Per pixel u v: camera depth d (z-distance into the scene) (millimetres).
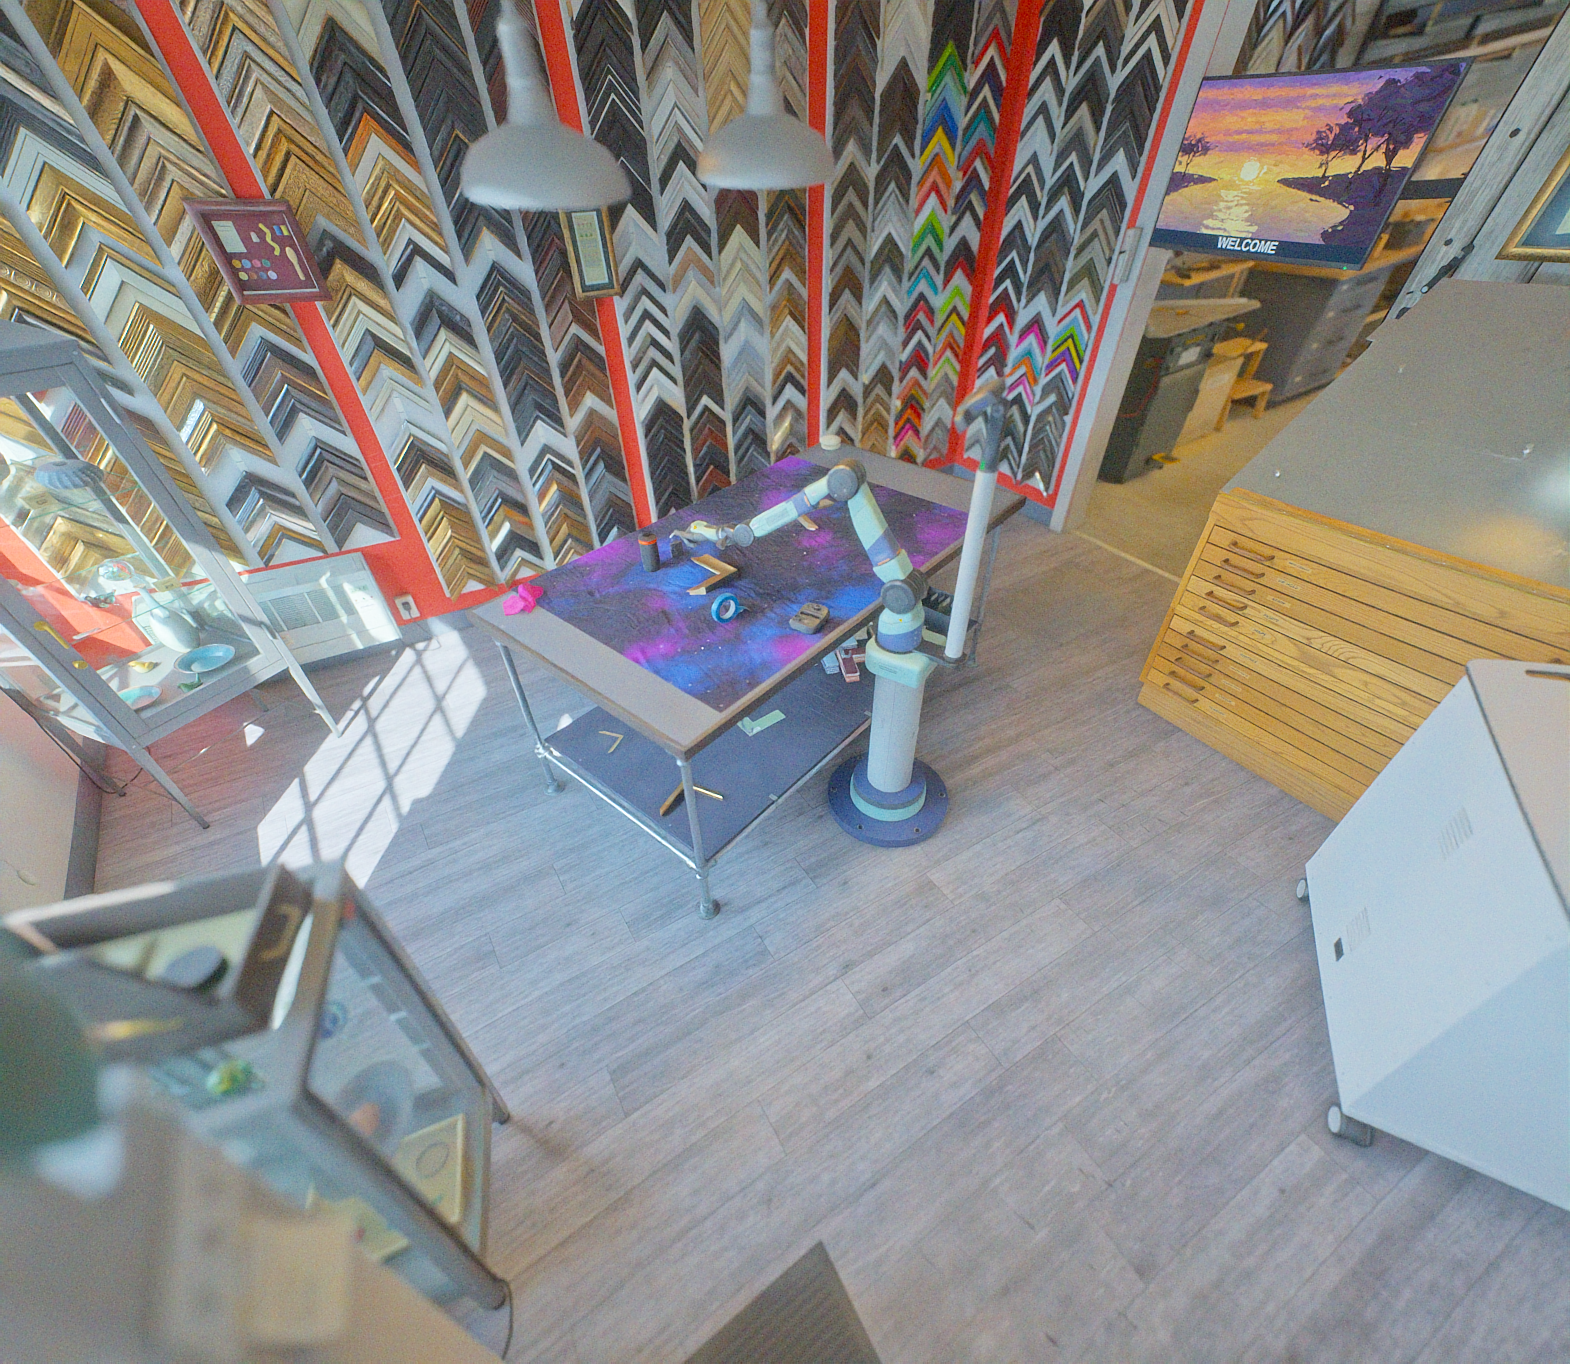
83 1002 893
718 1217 1876
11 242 2453
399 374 3055
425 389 3140
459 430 3263
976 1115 2035
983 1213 1880
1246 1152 1993
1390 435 2446
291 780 3018
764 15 1522
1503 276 2674
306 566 3252
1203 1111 2058
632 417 3662
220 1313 684
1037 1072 2117
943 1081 2097
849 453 3332
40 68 2342
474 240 2950
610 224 3152
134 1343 595
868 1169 1944
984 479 1865
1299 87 2811
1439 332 2514
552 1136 2016
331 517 3200
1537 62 2498
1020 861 2653
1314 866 2468
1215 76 2999
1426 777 2004
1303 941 2433
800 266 3677
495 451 3398
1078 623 3759
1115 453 4918
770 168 1548
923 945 2404
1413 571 2288
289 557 3234
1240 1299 1789
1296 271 5340
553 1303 1777
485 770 3037
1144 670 3172
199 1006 983
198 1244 684
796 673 2152
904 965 2352
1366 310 5575
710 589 2455
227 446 2934
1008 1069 2122
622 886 2592
